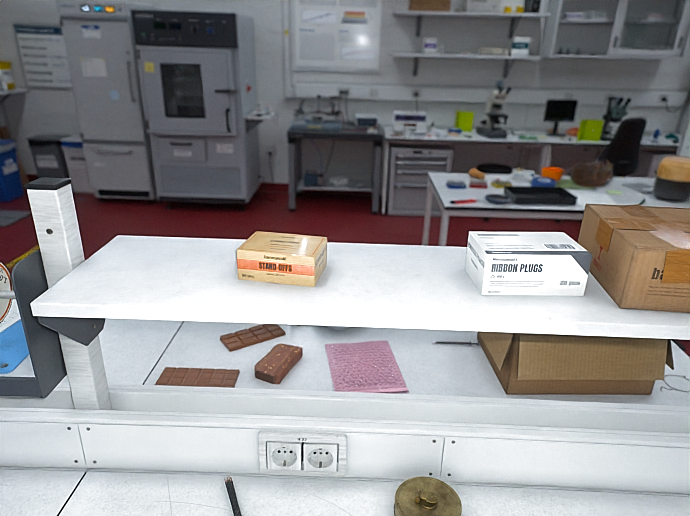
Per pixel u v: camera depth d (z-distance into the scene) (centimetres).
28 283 72.1
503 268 68.9
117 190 524.0
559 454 81.9
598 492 84.2
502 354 104.7
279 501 80.7
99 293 68.1
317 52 524.4
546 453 81.9
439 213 511.5
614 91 525.2
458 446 81.9
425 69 528.1
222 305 65.8
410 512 76.5
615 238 70.1
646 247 64.3
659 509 81.6
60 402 89.4
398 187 504.9
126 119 490.3
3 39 529.0
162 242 85.5
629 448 81.1
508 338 103.2
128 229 456.4
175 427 81.9
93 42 465.4
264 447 81.9
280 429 81.8
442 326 65.0
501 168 500.3
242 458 84.0
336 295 69.2
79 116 490.5
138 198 525.9
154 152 487.2
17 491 81.7
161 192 502.0
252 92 512.6
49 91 546.9
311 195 572.9
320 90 531.4
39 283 74.5
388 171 531.0
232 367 113.0
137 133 495.0
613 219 74.5
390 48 521.5
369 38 518.2
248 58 489.9
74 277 72.4
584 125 489.0
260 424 81.7
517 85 531.9
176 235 445.8
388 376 110.6
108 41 464.7
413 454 82.8
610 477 83.4
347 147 560.4
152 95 460.2
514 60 501.7
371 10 508.6
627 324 64.2
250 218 493.5
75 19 458.6
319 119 510.2
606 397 106.9
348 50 522.9
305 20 513.5
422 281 74.0
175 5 512.1
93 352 82.0
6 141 514.2
